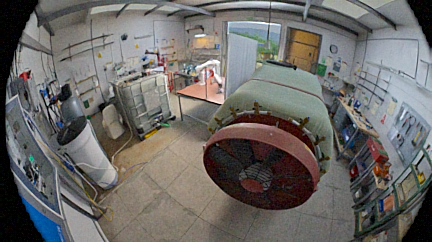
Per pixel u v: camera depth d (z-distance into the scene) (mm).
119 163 1605
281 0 2057
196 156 1976
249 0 2441
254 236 945
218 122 965
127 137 2171
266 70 1298
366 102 1655
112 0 1069
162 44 4392
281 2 2092
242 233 988
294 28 3011
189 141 2263
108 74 2903
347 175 1434
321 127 639
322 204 1135
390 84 772
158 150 2001
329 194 1238
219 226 1066
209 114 3094
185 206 1252
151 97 2040
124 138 2132
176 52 5242
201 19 4399
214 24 4286
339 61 2669
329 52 2751
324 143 663
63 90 661
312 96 856
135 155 1824
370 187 841
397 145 503
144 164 1704
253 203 915
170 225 1002
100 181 1017
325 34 2531
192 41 5186
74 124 719
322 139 592
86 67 2076
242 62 2071
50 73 738
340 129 2084
